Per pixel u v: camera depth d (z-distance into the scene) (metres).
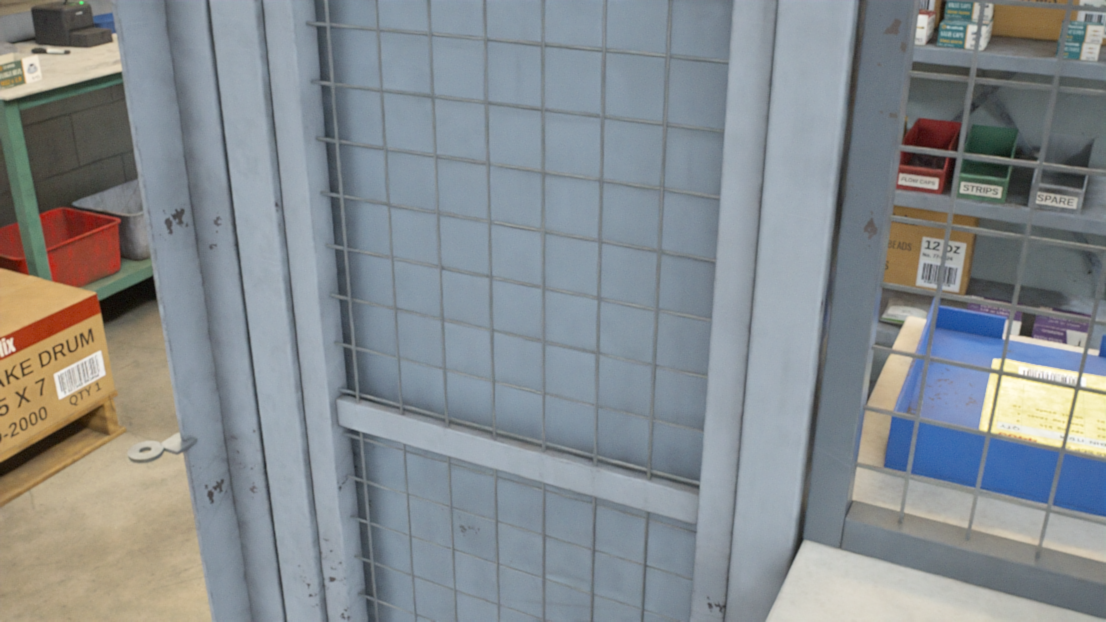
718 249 0.788
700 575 0.908
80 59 3.250
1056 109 2.588
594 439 0.921
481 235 0.940
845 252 0.746
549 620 1.078
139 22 0.905
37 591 2.349
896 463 0.940
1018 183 2.439
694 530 0.955
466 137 0.910
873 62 0.690
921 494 0.909
